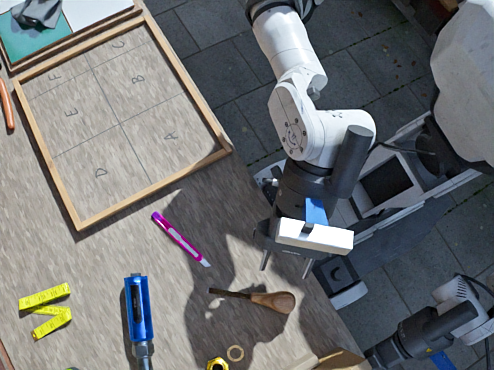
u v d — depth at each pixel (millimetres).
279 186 594
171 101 822
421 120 851
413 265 1625
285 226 484
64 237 754
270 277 751
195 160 791
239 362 709
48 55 852
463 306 644
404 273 1616
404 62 1876
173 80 835
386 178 962
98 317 718
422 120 849
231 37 1875
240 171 801
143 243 758
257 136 1748
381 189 982
